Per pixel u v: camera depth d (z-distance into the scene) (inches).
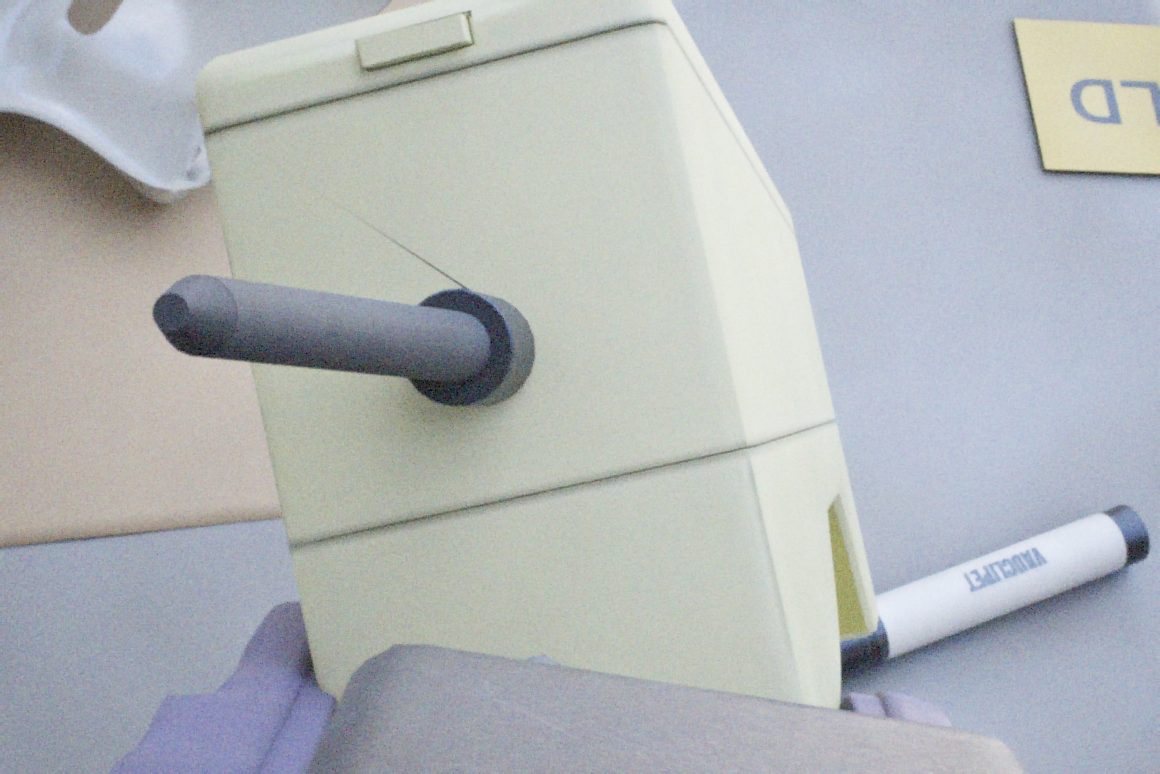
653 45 6.65
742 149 10.14
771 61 24.10
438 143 6.74
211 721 6.30
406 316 5.34
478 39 6.72
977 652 20.69
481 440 6.71
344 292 6.79
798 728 3.30
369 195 6.77
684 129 6.68
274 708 6.47
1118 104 24.58
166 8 21.45
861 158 23.61
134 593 19.45
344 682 6.78
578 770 2.94
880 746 3.27
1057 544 20.73
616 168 6.64
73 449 20.05
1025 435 22.09
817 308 22.45
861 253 22.93
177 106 21.35
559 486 6.66
